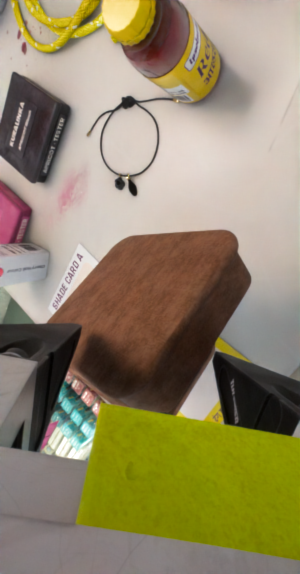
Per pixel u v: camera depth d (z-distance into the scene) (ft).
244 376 0.323
